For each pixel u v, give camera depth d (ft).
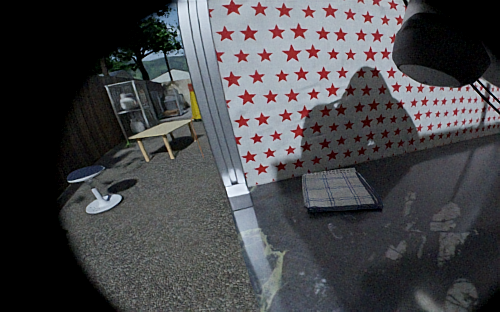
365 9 1.084
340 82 1.274
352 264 0.771
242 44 0.978
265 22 0.958
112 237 4.597
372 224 0.978
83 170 5.373
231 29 0.923
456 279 0.655
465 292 0.600
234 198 1.112
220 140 1.088
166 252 4.147
